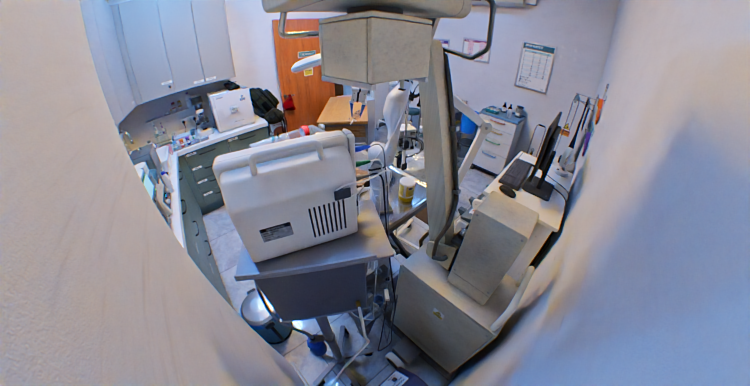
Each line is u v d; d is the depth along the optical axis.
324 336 0.931
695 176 0.136
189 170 2.074
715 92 0.108
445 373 1.120
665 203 0.192
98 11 0.792
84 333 0.085
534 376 0.306
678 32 0.204
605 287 0.271
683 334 0.077
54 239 0.093
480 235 0.698
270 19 2.434
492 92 3.013
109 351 0.101
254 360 0.533
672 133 0.215
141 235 0.282
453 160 0.782
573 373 0.204
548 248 1.106
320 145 0.440
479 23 2.683
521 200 1.129
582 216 0.692
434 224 0.904
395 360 1.175
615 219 0.367
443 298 0.857
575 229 0.708
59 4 0.108
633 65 0.559
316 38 2.896
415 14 0.486
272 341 1.309
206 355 0.284
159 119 1.972
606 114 0.949
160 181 1.181
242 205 0.404
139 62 1.451
